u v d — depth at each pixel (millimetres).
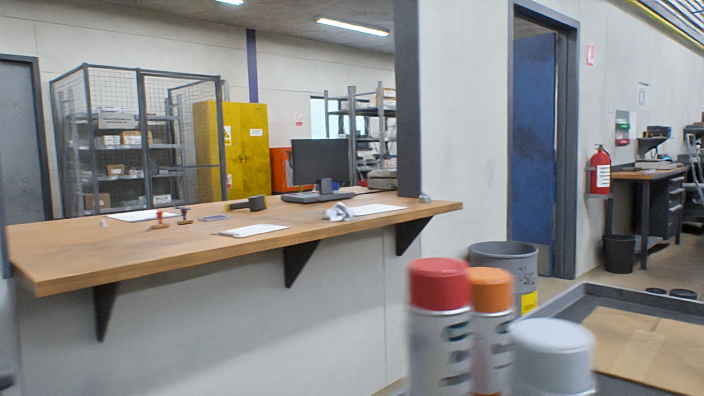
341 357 2147
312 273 1998
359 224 1786
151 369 1533
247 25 7344
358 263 2194
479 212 2938
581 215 4174
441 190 2636
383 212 1996
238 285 1747
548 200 4131
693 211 5961
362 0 6256
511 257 2529
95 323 1407
